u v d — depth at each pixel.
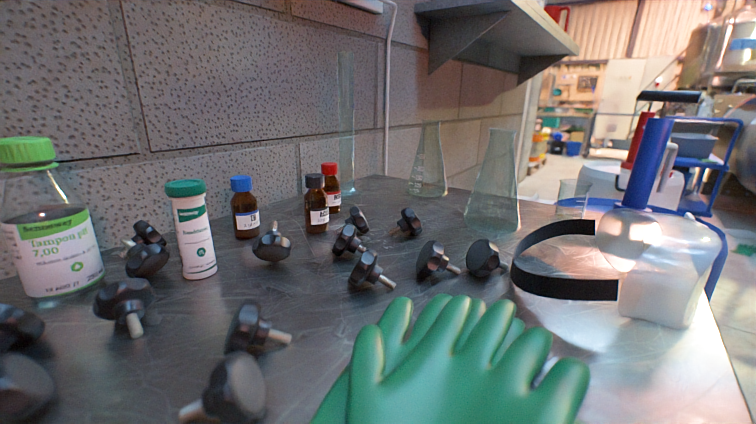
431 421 0.193
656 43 9.753
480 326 0.259
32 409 0.189
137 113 0.416
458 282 0.347
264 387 0.205
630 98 8.653
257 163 0.569
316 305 0.304
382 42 0.774
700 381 0.229
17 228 0.274
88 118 0.379
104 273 0.334
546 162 5.880
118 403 0.205
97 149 0.391
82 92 0.370
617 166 1.627
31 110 0.341
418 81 0.937
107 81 0.386
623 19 10.004
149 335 0.263
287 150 0.615
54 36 0.344
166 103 0.439
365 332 0.246
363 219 0.445
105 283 0.333
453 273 0.360
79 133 0.375
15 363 0.192
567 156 6.794
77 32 0.357
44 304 0.298
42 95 0.346
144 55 0.410
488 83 1.385
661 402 0.213
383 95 0.818
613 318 0.294
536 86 4.242
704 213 2.802
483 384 0.213
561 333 0.274
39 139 0.277
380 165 0.868
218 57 0.482
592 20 10.425
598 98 10.837
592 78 10.697
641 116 1.382
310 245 0.425
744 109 3.574
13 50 0.324
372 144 0.822
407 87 0.897
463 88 1.192
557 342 0.264
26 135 0.342
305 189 0.671
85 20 0.361
